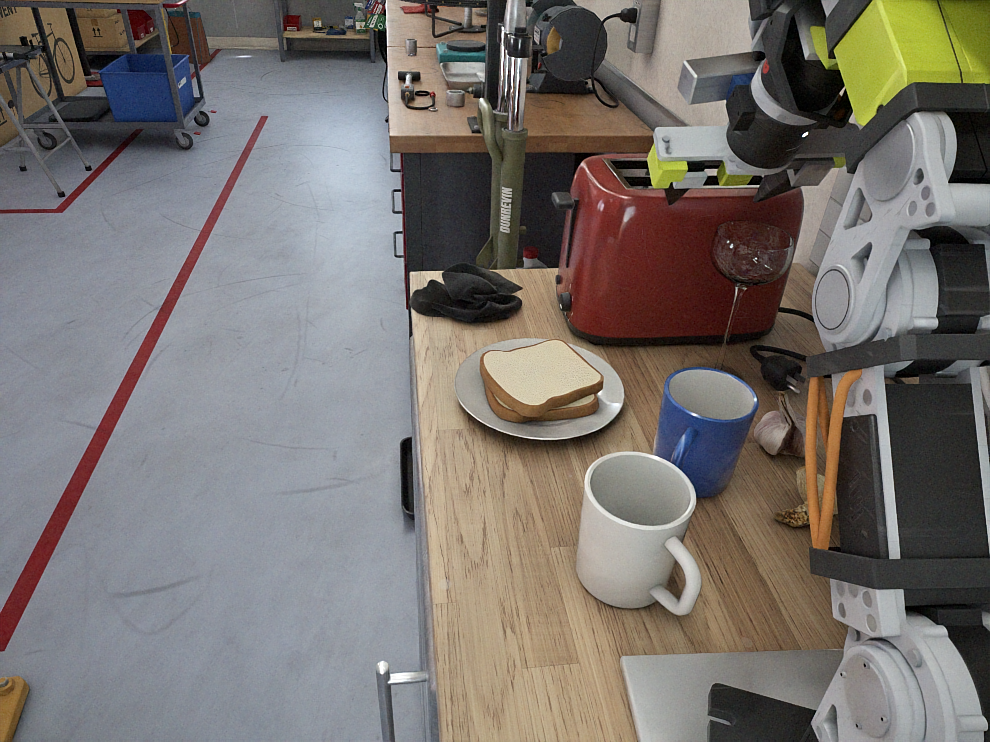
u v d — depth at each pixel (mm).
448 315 884
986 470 346
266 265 2995
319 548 1735
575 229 823
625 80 1863
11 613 1552
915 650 318
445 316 890
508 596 543
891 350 332
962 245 327
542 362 759
